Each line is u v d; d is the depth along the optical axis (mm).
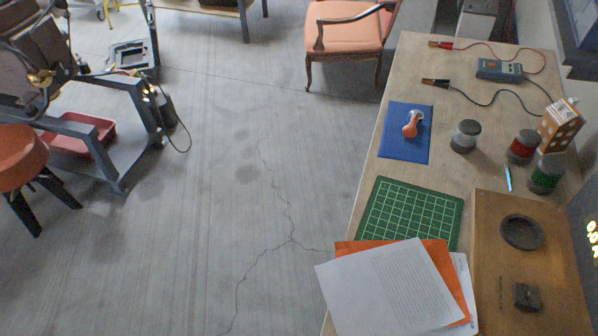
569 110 1055
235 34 3384
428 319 838
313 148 2419
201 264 1910
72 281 1873
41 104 2579
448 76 1425
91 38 3428
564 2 1075
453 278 893
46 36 1796
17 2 1713
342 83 2859
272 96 2787
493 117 1268
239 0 2995
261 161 2360
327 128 2538
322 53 2536
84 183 2292
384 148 1188
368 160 1161
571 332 789
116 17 3674
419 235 979
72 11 3796
